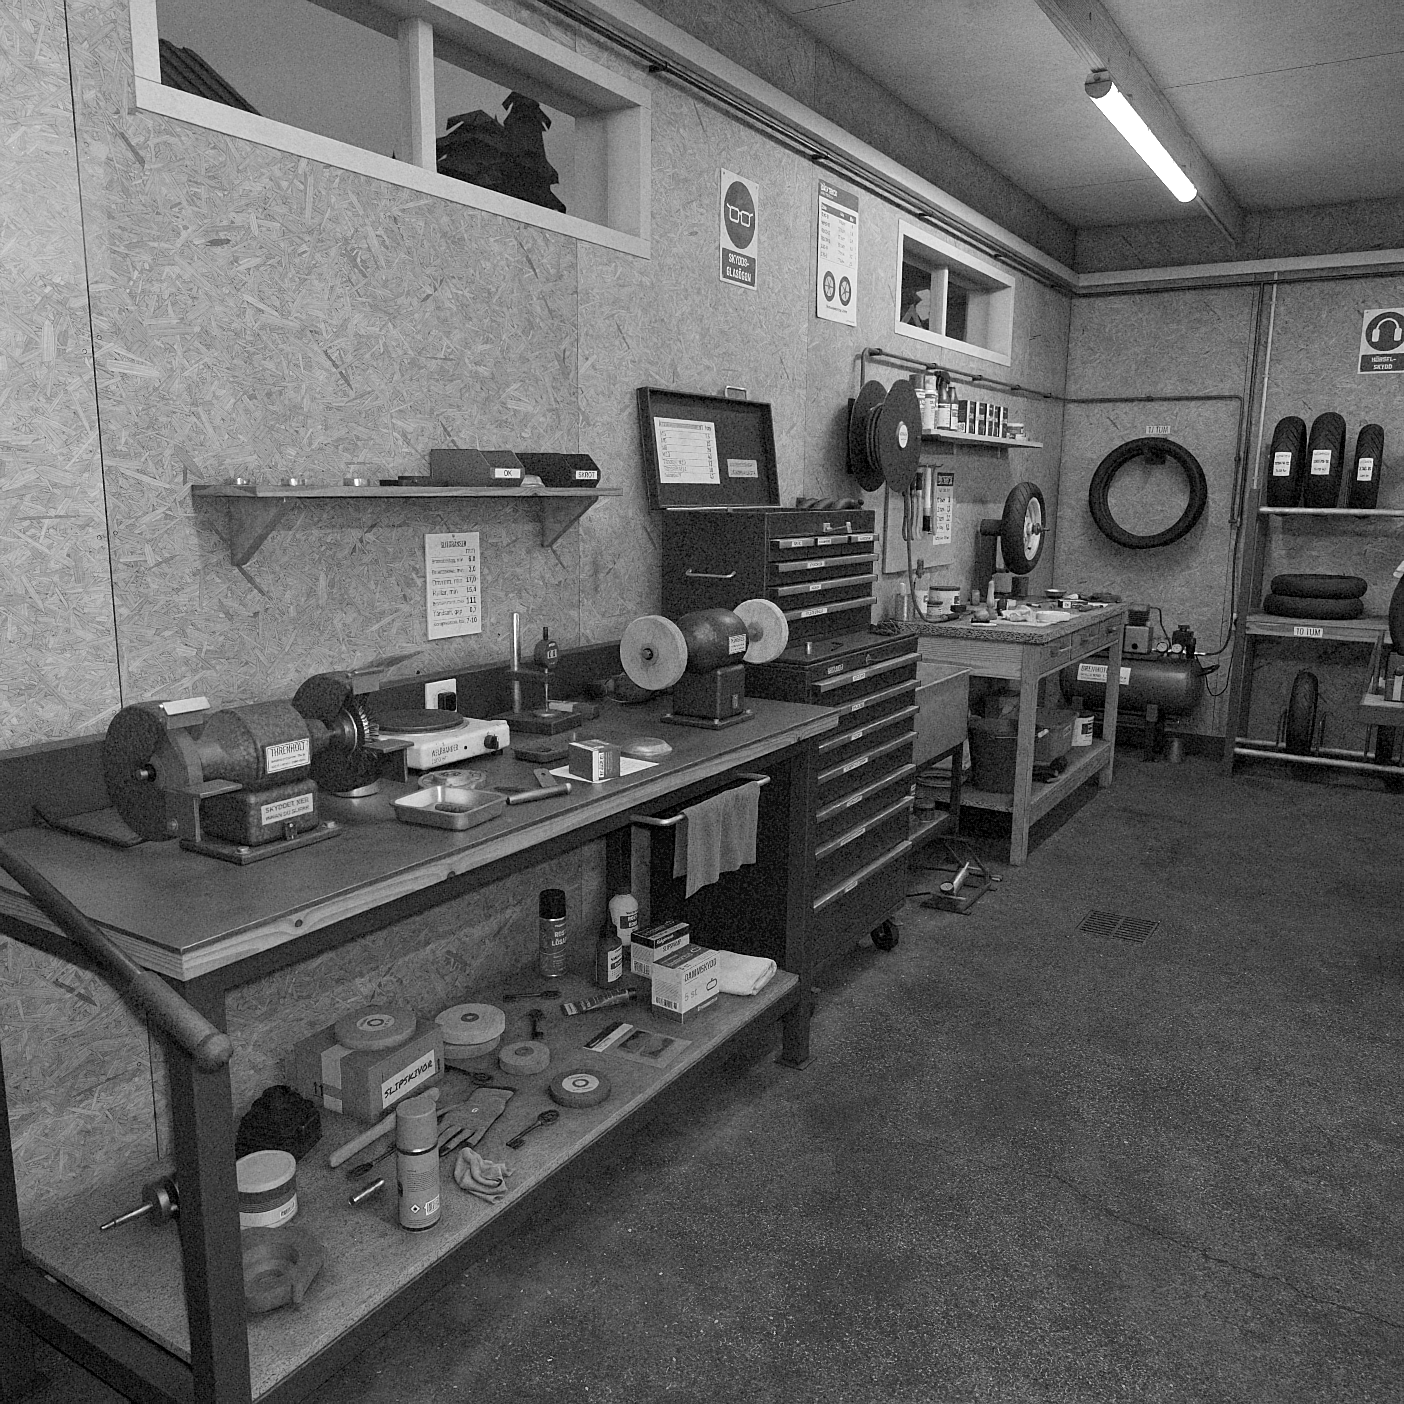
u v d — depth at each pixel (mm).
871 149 3893
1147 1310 1999
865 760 3104
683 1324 1951
